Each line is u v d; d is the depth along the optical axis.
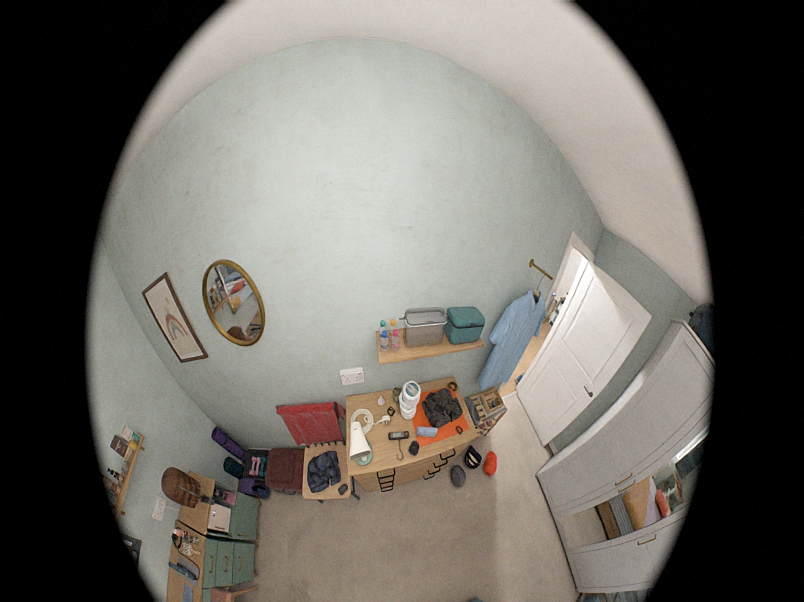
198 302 0.414
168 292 0.279
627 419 0.429
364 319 0.777
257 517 0.885
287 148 0.305
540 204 0.576
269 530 0.901
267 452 1.342
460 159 0.450
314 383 0.940
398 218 0.553
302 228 0.476
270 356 0.737
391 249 0.618
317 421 1.037
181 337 0.420
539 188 0.522
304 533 1.001
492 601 0.639
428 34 0.140
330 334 0.773
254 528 0.789
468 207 0.569
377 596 0.755
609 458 0.531
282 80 0.165
